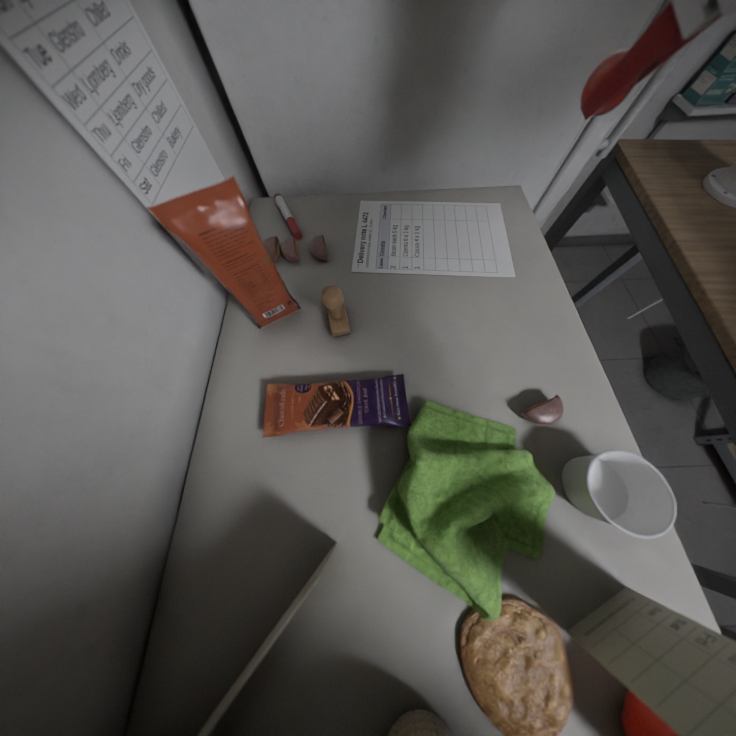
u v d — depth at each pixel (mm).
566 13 323
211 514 281
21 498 162
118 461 224
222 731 215
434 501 248
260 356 359
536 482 265
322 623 241
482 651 223
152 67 274
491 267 415
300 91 382
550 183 536
